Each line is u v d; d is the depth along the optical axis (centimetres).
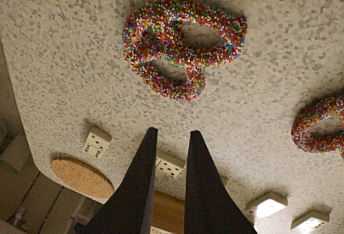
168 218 35.8
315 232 34.2
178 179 33.7
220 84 21.3
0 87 176.3
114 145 32.4
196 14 16.6
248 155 26.5
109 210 6.2
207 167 7.7
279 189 29.2
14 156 206.7
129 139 30.5
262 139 24.3
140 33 18.9
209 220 6.2
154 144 8.5
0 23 23.2
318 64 17.5
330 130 21.2
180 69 21.4
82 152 36.2
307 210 30.7
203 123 25.1
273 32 16.9
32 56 25.3
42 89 28.7
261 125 23.1
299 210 31.2
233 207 6.5
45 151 39.8
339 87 18.1
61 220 211.1
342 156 21.3
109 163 36.1
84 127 31.5
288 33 16.6
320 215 30.0
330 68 17.4
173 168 30.4
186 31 18.8
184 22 18.3
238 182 30.4
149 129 9.1
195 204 7.4
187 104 23.9
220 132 25.3
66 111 30.3
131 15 18.3
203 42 19.0
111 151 33.6
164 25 17.4
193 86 20.6
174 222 35.6
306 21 15.7
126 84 24.3
